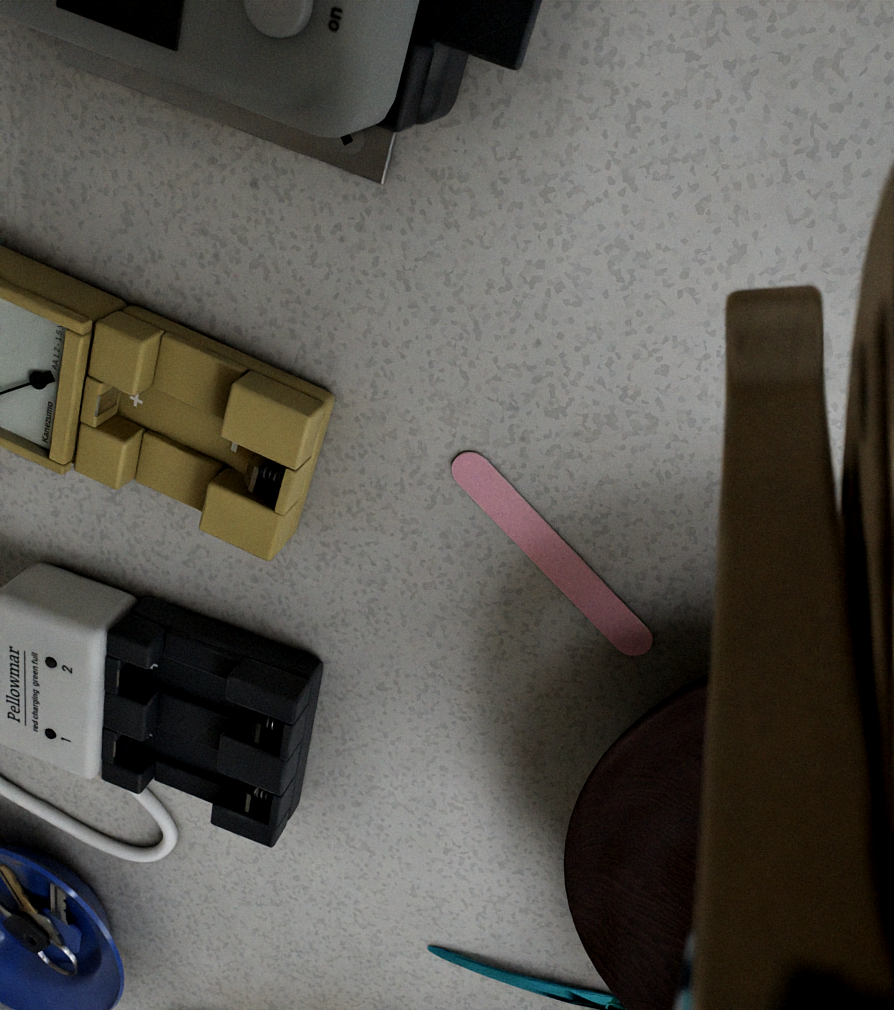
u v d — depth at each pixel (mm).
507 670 340
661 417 286
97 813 438
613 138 257
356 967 432
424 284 289
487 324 289
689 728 310
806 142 245
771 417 118
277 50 202
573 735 344
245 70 206
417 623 343
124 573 372
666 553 304
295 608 355
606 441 294
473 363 296
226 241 302
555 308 281
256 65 205
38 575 367
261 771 357
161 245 309
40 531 375
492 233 277
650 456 292
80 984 475
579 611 322
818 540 97
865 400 96
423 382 303
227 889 434
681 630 314
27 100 301
